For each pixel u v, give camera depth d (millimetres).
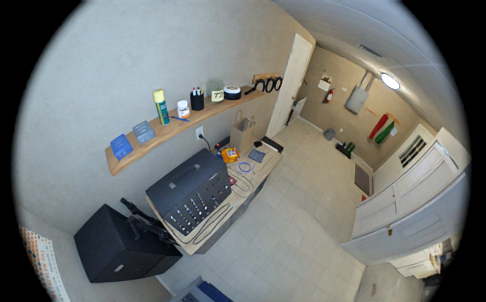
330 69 2263
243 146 1226
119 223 527
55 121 152
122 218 612
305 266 1376
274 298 1101
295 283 1228
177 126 595
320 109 3126
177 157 981
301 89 3135
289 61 1365
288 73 1585
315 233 1687
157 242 916
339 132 3101
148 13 209
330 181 2359
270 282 1238
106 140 437
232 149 1180
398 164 1690
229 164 1156
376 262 1064
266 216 1797
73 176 317
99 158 438
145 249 599
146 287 709
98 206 518
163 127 581
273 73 1262
